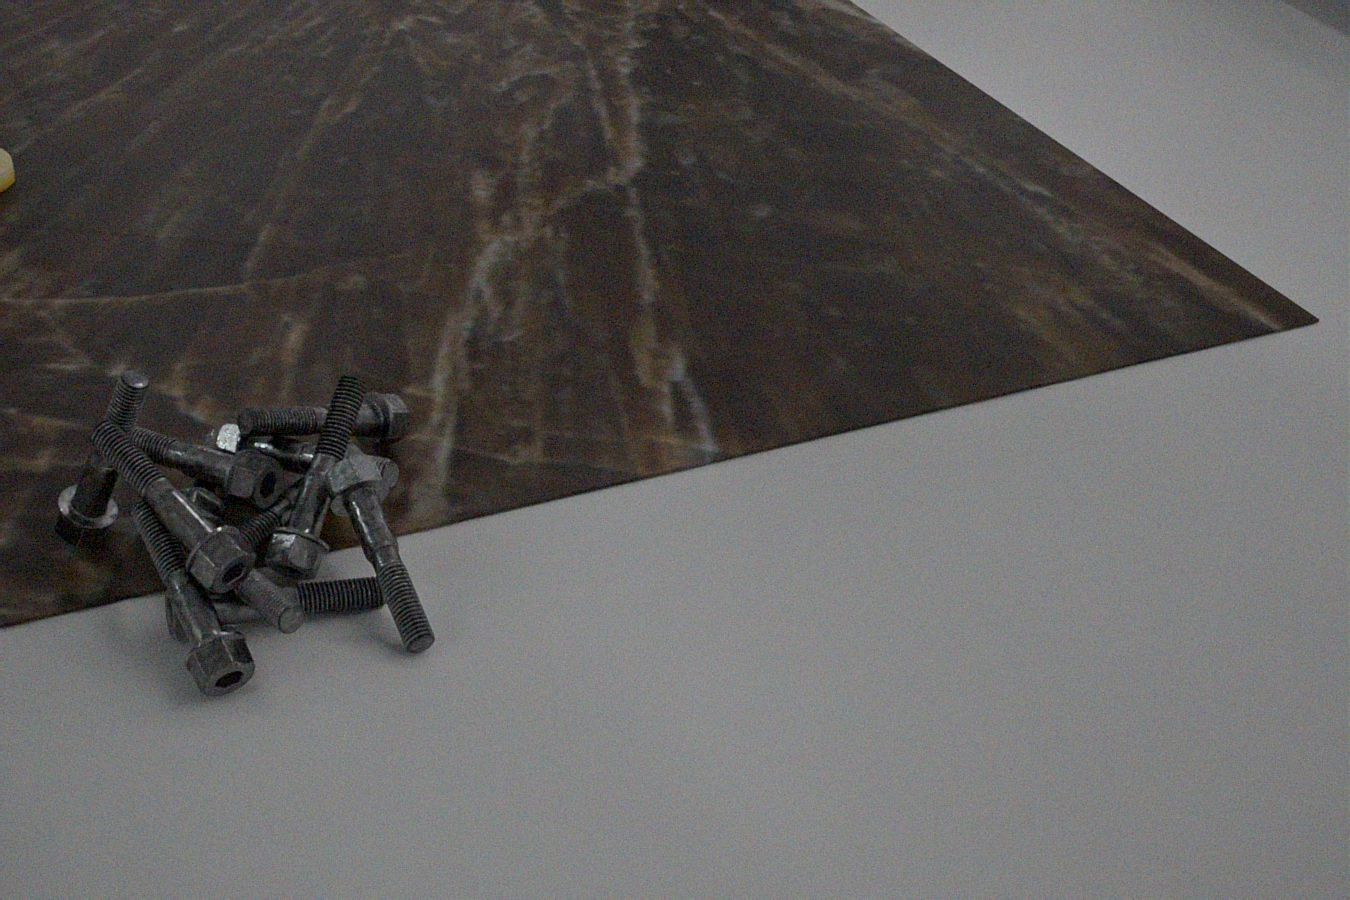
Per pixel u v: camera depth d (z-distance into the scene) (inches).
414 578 24.56
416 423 26.99
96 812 21.38
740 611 24.27
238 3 37.25
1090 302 29.95
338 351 28.29
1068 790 22.09
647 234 31.11
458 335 28.71
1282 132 34.64
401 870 20.87
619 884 20.82
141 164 32.34
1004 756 22.47
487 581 24.56
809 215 31.73
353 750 22.22
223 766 21.97
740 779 22.06
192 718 22.54
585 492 26.03
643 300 29.60
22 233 30.54
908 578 24.86
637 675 23.32
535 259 30.42
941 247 31.08
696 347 28.66
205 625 22.73
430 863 20.96
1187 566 25.22
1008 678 23.49
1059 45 37.11
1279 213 32.40
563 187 32.19
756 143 33.57
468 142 33.27
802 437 27.02
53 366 27.77
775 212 31.77
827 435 27.13
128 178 31.97
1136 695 23.33
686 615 24.18
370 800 21.64
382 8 37.27
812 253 30.81
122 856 20.90
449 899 20.59
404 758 22.15
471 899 20.60
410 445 26.60
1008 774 22.25
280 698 22.83
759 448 26.79
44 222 30.81
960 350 28.82
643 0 37.92
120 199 31.44
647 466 26.40
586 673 23.32
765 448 26.82
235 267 29.96
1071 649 23.92
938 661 23.68
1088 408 27.89
